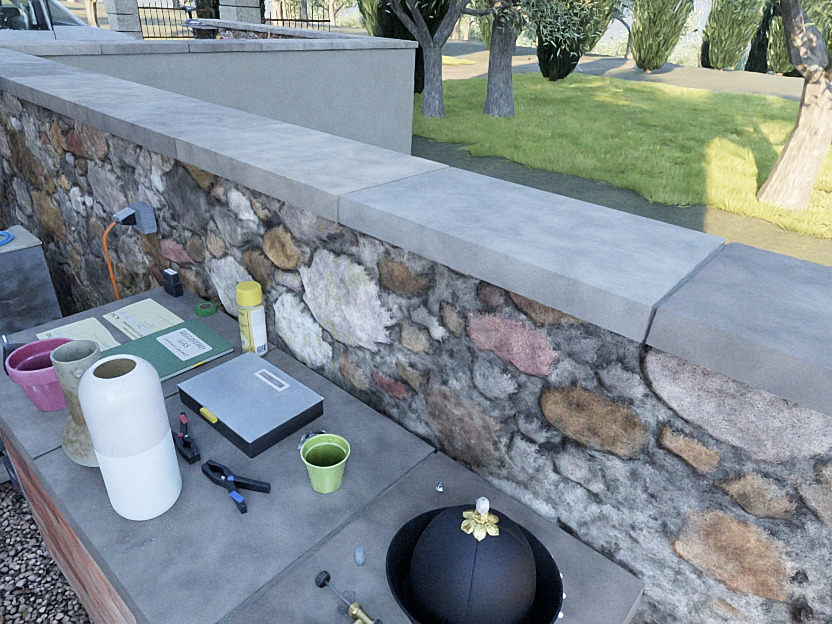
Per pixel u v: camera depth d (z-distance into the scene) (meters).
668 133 8.497
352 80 5.443
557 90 12.648
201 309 1.639
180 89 4.220
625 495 0.942
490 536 0.799
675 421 0.835
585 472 0.978
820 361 0.657
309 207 1.197
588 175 6.221
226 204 1.475
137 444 0.904
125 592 0.898
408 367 1.210
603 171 6.394
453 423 1.166
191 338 1.506
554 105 10.527
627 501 0.943
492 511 0.845
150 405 0.899
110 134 1.820
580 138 7.713
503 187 1.228
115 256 2.187
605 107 10.757
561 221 1.049
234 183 1.431
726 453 0.794
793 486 0.748
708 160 7.075
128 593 0.882
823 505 0.723
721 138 8.499
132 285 2.169
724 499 0.824
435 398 1.171
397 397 1.269
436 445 1.242
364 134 5.815
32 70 2.445
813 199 5.672
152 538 0.970
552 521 1.074
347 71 5.358
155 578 0.904
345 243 1.225
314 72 5.077
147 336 1.504
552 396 0.970
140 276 2.085
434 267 1.064
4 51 3.028
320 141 1.528
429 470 1.146
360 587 0.909
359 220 1.105
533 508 1.091
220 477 1.072
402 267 1.112
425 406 1.213
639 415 0.878
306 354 1.463
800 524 0.766
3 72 2.347
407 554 0.935
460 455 1.188
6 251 2.320
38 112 2.164
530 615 0.870
